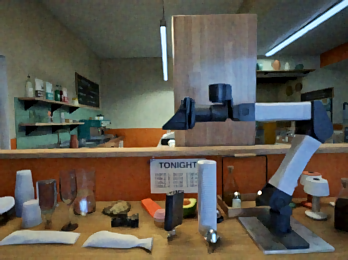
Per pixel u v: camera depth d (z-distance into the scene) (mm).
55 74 3296
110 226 745
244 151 966
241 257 560
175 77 1068
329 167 976
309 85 5496
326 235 653
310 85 5496
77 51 4128
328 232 670
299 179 979
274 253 568
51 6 3006
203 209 666
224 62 1059
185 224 749
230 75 1064
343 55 4730
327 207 861
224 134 1091
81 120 4018
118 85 5558
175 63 1062
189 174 984
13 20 2398
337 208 680
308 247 572
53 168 992
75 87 4013
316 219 751
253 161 979
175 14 3312
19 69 2487
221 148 995
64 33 3609
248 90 1070
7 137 2289
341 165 975
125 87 5558
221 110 629
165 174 985
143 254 582
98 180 991
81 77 4251
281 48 4984
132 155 973
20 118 2475
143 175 988
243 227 718
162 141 3113
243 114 619
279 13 3328
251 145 1095
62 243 642
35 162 992
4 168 995
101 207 915
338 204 680
